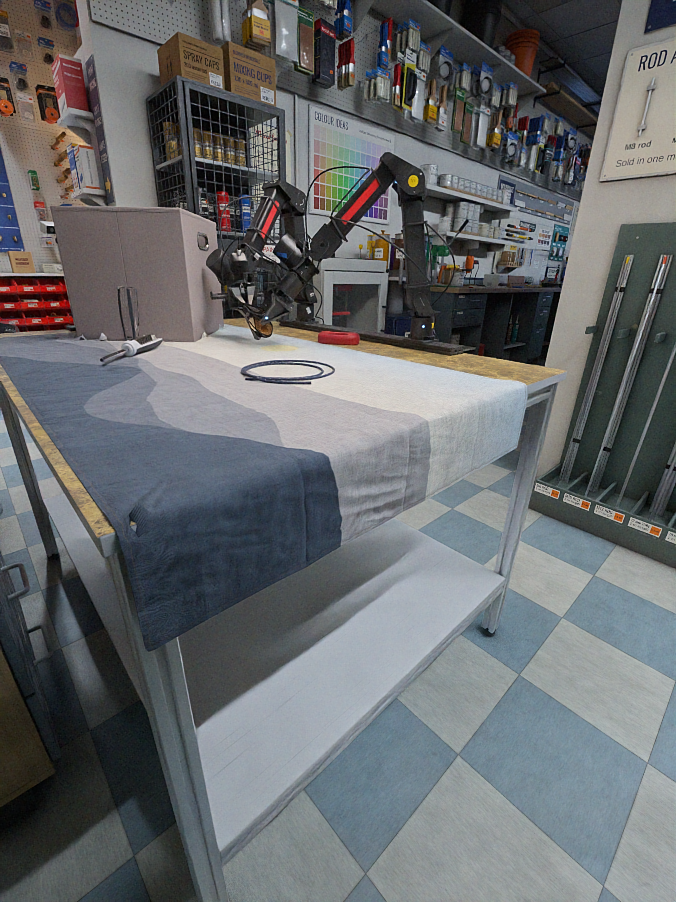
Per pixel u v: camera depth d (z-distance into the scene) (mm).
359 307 2973
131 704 988
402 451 534
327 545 484
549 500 1807
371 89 2714
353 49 2478
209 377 761
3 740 680
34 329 3721
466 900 683
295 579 1082
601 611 1306
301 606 995
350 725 733
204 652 866
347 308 2947
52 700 989
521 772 870
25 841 737
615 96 1517
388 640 908
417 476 578
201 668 831
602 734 947
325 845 749
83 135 2229
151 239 1019
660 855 740
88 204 2343
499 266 4769
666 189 1481
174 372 792
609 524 1645
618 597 1366
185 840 512
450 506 1888
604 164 1587
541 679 1078
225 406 601
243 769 662
